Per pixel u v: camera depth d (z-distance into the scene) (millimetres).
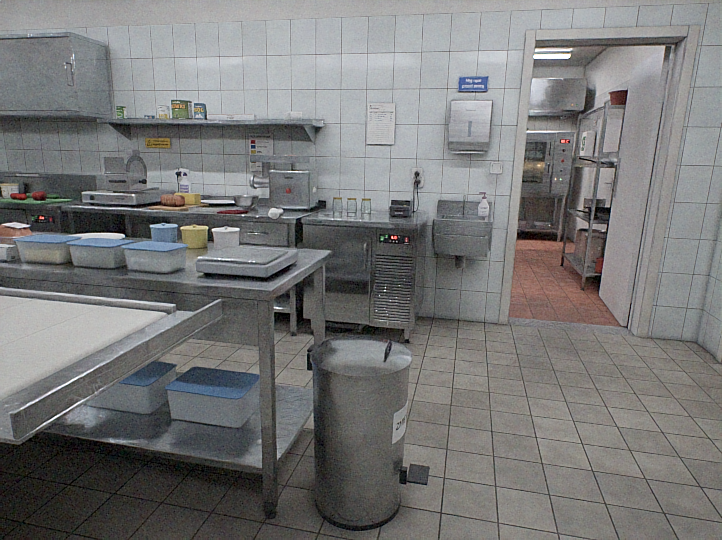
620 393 2658
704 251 3322
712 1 3000
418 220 3170
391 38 3459
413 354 3121
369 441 1550
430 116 3519
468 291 3747
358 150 3690
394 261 3117
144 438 1787
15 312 1091
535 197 8374
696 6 3023
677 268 3383
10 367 815
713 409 2507
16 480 1840
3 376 782
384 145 3638
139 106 4008
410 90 3509
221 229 2035
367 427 1536
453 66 3410
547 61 7498
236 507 1726
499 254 3631
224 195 4019
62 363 840
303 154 3792
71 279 1594
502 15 3271
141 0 3802
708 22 3028
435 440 2169
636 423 2353
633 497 1828
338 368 1517
